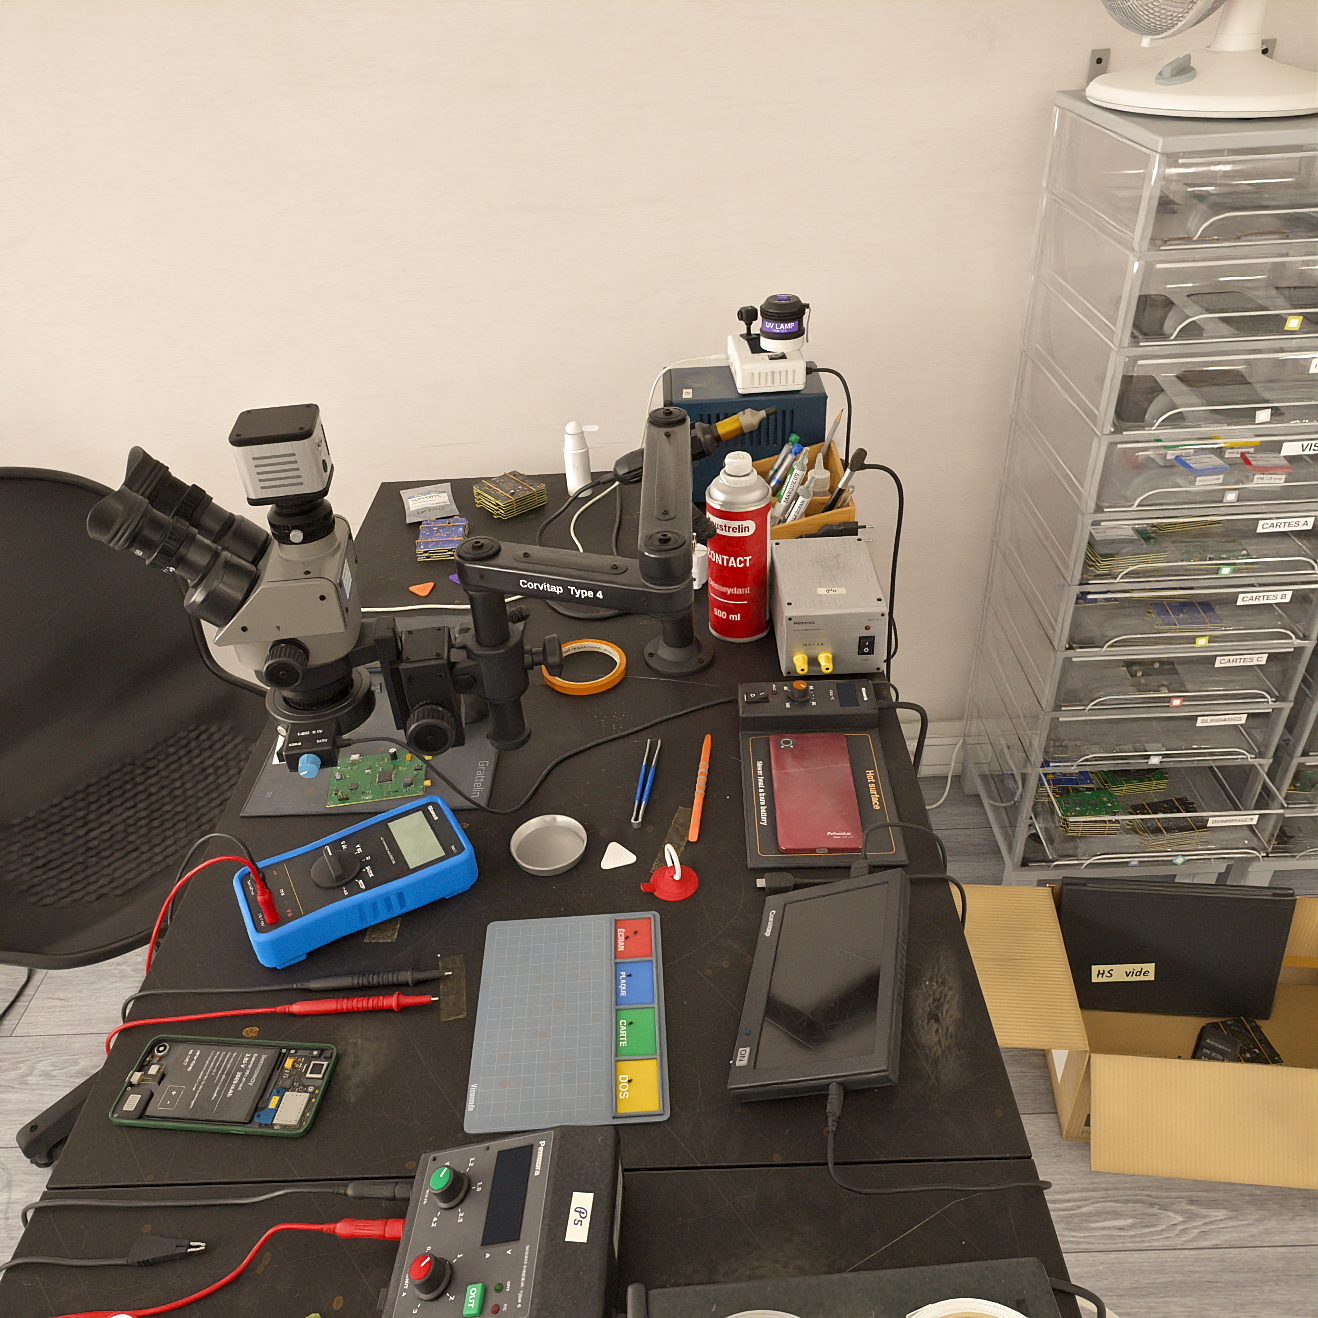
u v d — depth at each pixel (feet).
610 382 5.503
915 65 4.673
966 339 5.380
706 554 4.220
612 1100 2.455
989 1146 2.330
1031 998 4.714
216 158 4.878
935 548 6.081
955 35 4.607
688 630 3.818
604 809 3.275
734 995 2.689
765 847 3.080
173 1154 2.414
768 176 4.933
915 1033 2.571
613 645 3.955
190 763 4.802
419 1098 2.498
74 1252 2.244
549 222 5.046
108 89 4.714
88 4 4.527
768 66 4.673
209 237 5.079
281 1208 2.299
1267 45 4.626
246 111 4.767
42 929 3.938
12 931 3.921
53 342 5.369
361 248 5.111
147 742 4.927
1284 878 6.043
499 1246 2.003
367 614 4.285
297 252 5.120
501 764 3.476
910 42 4.622
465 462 5.759
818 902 2.757
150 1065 2.601
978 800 6.694
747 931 2.855
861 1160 2.320
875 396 5.553
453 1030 2.647
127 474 2.859
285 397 5.542
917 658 6.528
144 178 4.926
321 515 2.776
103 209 5.004
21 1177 4.962
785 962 2.644
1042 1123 4.918
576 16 4.560
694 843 3.135
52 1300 2.166
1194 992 5.255
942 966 2.728
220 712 5.030
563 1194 2.045
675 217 5.035
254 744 4.840
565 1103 2.460
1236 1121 4.367
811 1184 2.281
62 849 4.386
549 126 4.807
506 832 3.214
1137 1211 4.569
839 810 3.150
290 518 2.745
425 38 4.605
